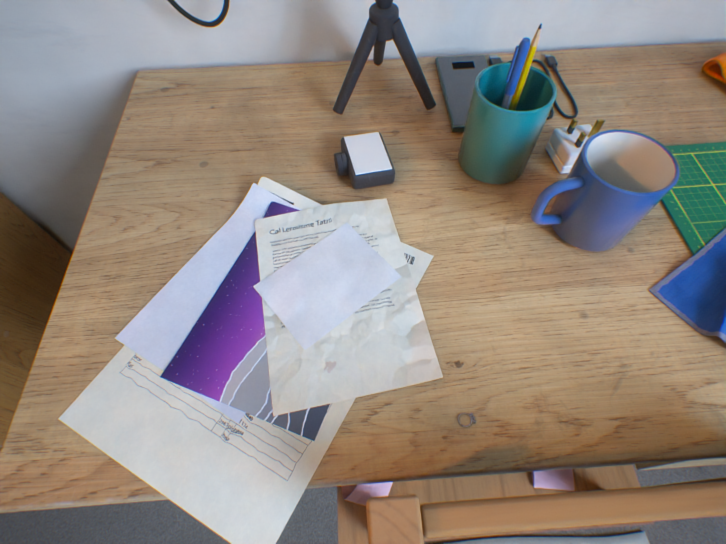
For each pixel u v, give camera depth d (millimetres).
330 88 573
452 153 506
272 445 336
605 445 334
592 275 416
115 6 541
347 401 353
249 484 322
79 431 343
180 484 322
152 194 476
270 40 592
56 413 351
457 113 531
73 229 918
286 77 586
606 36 620
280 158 504
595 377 363
